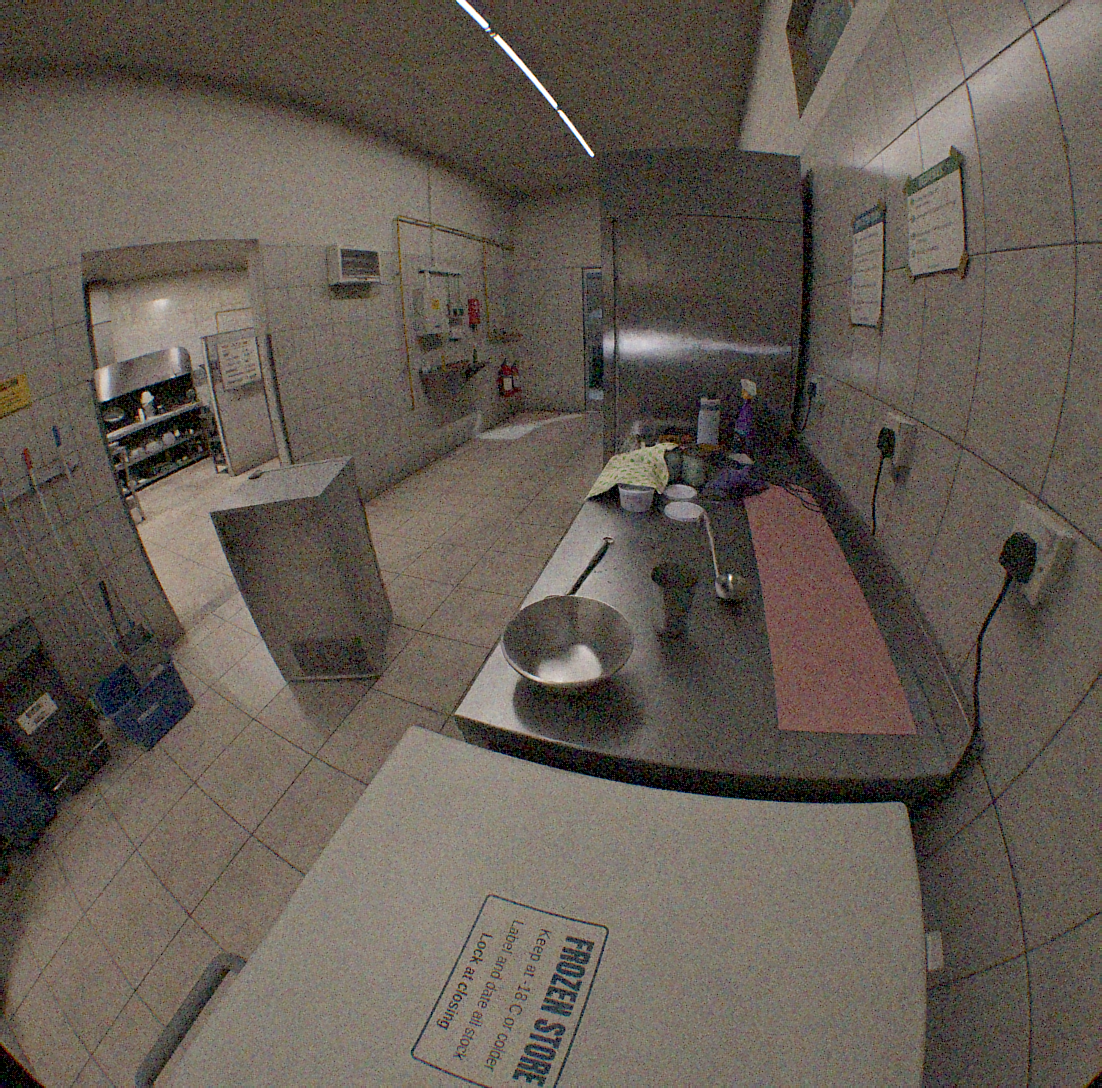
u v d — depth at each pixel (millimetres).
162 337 4504
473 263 4400
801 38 787
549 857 345
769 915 259
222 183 1444
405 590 2244
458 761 452
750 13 1030
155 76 646
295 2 694
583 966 239
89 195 726
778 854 317
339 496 1467
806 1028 143
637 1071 140
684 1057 147
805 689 511
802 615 654
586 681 478
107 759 950
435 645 1852
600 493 1102
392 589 2253
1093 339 170
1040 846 150
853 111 583
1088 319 171
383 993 197
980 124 216
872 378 805
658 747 460
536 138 3071
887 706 454
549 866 335
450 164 3492
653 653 608
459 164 3567
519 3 1121
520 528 2874
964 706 358
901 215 538
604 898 302
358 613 1523
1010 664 303
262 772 1152
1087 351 183
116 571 1366
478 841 359
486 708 524
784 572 775
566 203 4816
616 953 249
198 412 5279
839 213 870
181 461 4994
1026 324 277
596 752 462
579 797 410
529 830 373
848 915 234
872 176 611
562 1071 144
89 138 542
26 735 573
